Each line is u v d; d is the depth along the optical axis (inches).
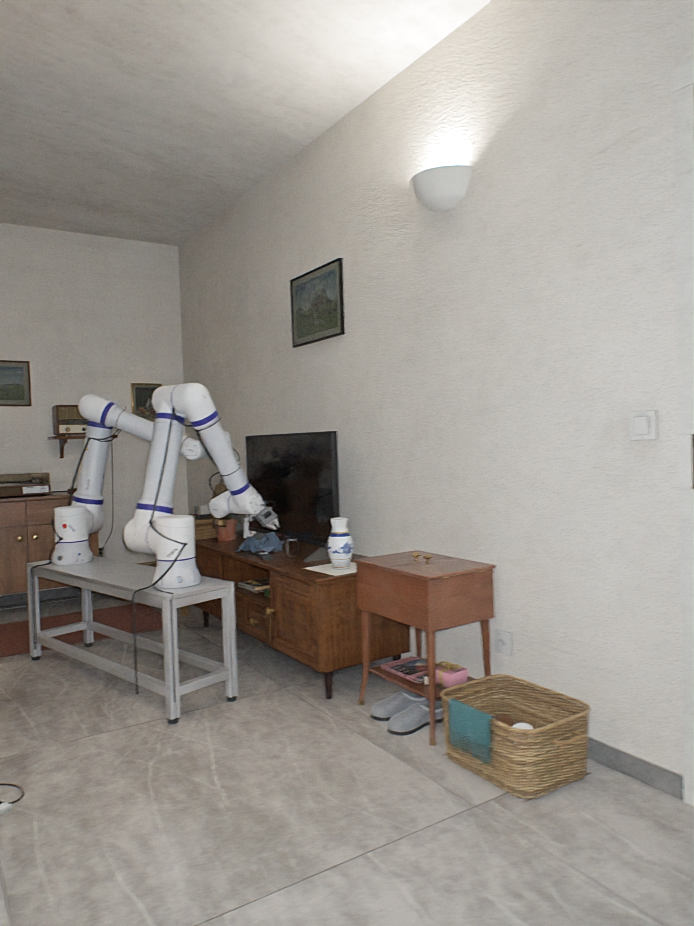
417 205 113.85
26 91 118.71
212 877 66.73
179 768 89.54
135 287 205.98
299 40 106.16
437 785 83.09
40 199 169.90
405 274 117.35
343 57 111.24
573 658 90.59
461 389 106.71
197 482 207.42
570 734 81.42
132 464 205.98
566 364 89.52
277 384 159.75
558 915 59.97
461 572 96.36
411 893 63.47
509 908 61.05
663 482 78.66
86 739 99.39
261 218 163.12
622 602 83.92
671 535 78.11
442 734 97.37
